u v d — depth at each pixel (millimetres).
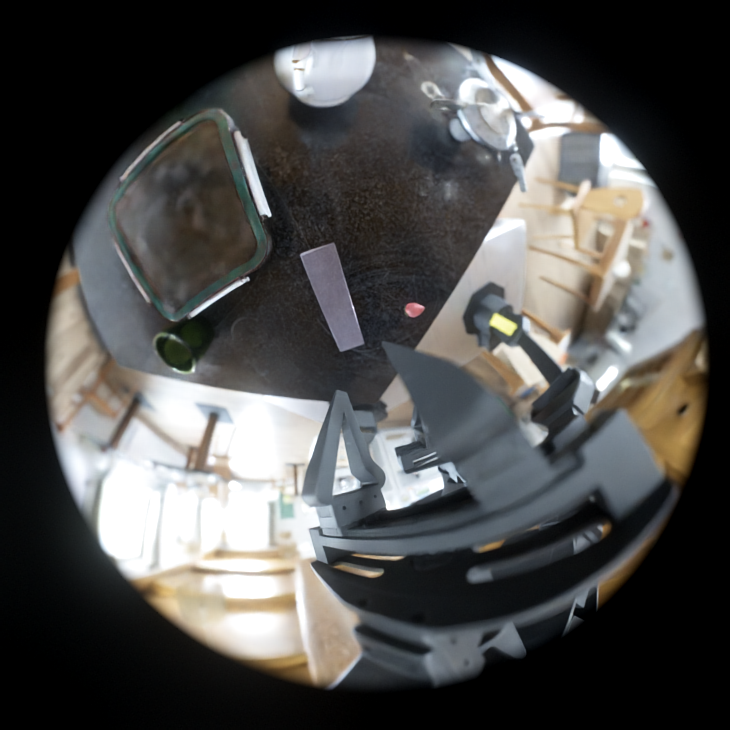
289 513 3170
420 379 50
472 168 95
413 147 78
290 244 134
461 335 507
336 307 187
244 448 1905
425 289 222
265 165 63
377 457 2221
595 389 95
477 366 1970
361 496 70
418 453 172
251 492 3284
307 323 210
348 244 154
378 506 71
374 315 233
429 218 147
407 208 135
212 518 1975
